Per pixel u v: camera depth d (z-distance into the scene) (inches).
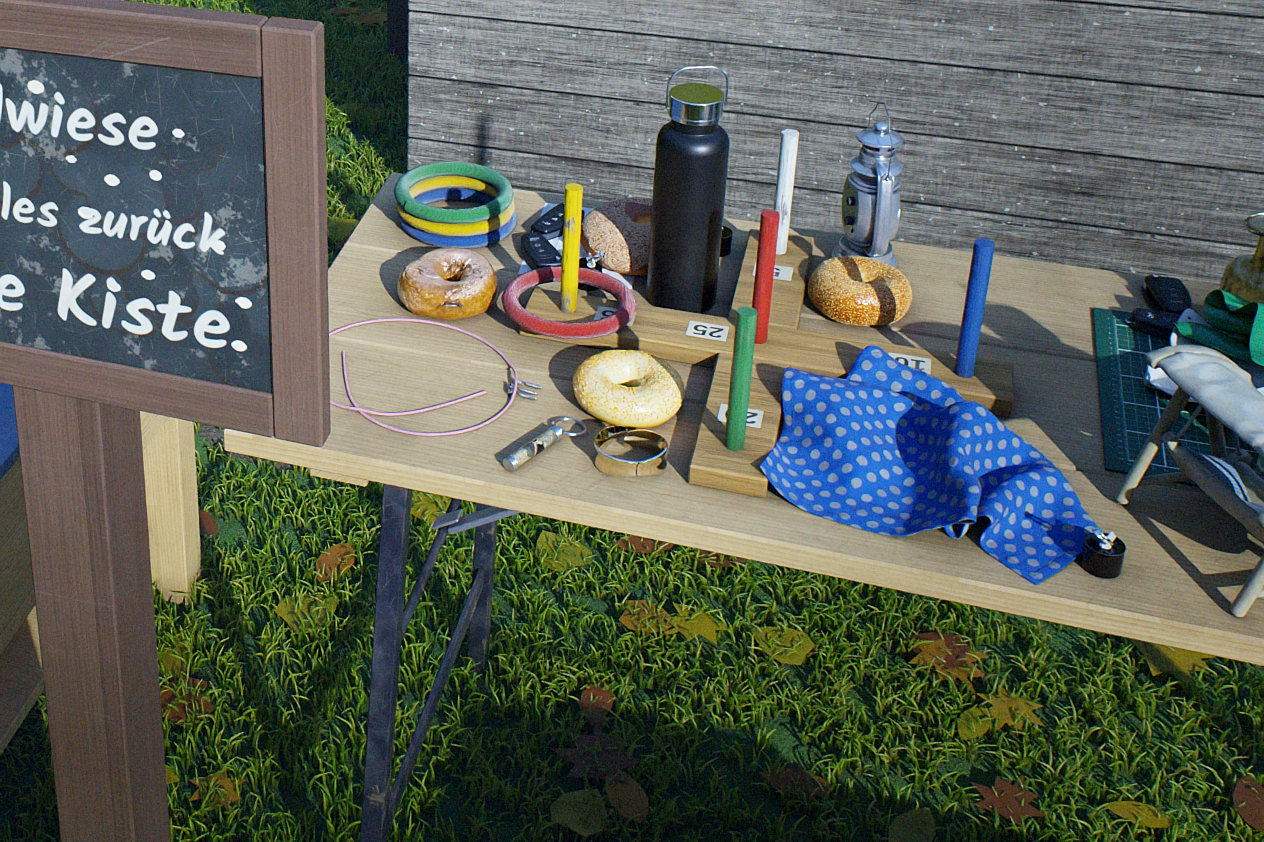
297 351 45.49
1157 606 58.46
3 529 80.76
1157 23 120.81
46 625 54.62
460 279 78.28
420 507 111.32
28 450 51.86
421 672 97.71
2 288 48.82
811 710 94.38
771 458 65.38
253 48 42.33
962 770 90.77
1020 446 64.92
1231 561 60.20
